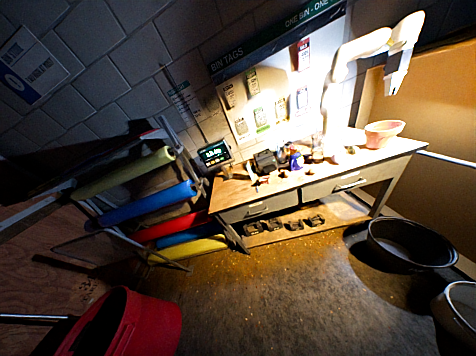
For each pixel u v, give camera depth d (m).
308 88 0.938
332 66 0.635
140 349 0.796
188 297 1.273
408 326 0.703
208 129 1.103
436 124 0.700
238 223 1.758
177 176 1.402
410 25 0.487
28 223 1.077
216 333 0.988
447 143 0.686
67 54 0.783
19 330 0.898
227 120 1.066
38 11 0.680
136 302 0.887
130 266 1.668
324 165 0.769
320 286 0.961
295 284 1.027
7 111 0.952
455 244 0.802
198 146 1.195
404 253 0.918
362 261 0.975
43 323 0.988
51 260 1.121
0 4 0.661
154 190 1.512
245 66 0.838
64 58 0.793
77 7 0.678
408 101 0.775
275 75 0.882
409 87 0.749
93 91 0.901
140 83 0.888
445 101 0.644
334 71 0.636
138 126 1.061
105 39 0.752
